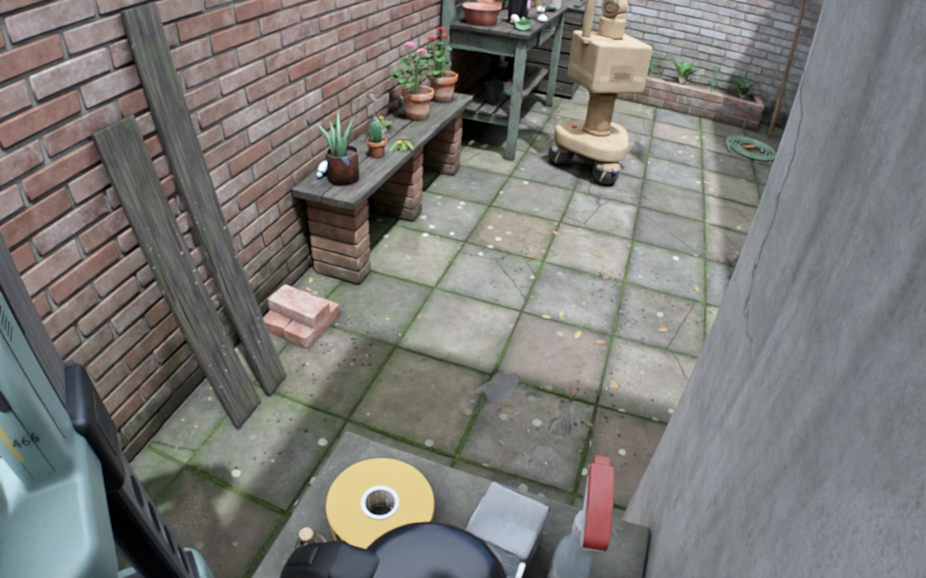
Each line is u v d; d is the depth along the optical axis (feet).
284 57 6.340
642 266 8.979
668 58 15.490
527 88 12.729
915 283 0.772
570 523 2.349
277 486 5.418
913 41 0.888
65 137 3.850
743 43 14.459
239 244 6.560
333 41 7.254
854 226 1.070
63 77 3.656
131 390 5.251
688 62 15.347
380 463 2.379
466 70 12.812
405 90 9.235
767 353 1.489
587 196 10.744
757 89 15.052
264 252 7.089
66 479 2.015
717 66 15.098
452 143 10.600
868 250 0.978
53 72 3.556
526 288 8.313
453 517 2.346
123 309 4.944
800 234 1.434
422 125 9.135
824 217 1.268
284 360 6.836
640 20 15.135
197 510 5.084
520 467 5.845
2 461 2.031
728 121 14.982
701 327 7.846
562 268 8.782
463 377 6.834
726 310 2.157
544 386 6.799
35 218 3.757
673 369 7.137
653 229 9.941
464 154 11.865
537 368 7.036
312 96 7.175
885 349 0.826
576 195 10.741
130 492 2.835
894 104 0.953
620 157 10.764
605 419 6.429
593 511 1.695
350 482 2.289
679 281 8.719
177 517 4.989
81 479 2.048
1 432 1.741
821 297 1.181
